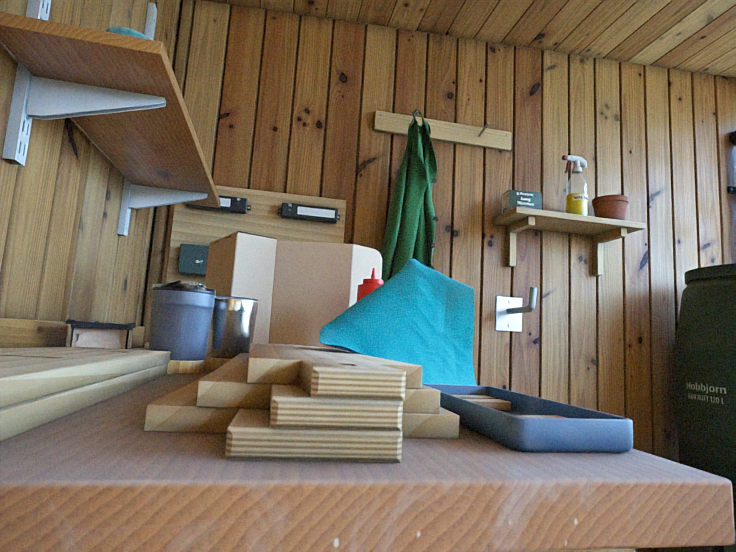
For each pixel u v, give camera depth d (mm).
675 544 224
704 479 233
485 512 206
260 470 204
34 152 723
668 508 225
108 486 177
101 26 932
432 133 1657
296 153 1566
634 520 221
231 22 1573
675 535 224
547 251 1720
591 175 1800
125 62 616
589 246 1761
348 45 1653
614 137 1844
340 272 910
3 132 640
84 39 575
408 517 199
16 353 402
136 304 1342
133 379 442
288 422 221
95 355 435
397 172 1633
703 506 229
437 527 201
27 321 710
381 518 196
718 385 1429
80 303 947
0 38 584
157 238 1442
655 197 1851
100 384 354
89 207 951
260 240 905
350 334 551
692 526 227
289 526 188
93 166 953
